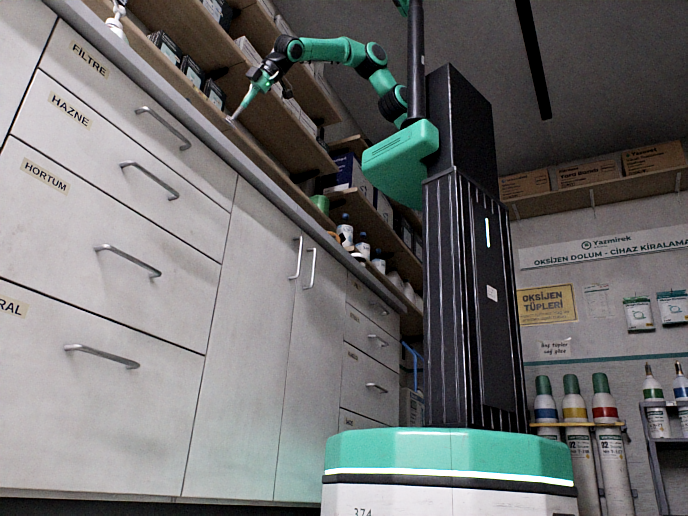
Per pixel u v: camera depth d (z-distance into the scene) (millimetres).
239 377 1202
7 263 763
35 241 808
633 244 3530
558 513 962
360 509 985
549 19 2880
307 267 1572
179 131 1147
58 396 802
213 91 1924
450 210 1282
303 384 1449
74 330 844
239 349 1218
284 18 2969
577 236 3744
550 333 3543
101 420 862
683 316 3147
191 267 1114
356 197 2829
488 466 942
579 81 3278
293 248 1514
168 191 1087
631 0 2748
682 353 3141
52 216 840
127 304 947
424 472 953
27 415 755
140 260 990
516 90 3377
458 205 1273
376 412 1865
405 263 3566
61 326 824
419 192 1568
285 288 1441
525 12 2795
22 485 734
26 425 752
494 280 1295
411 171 1472
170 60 1749
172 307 1046
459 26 2955
